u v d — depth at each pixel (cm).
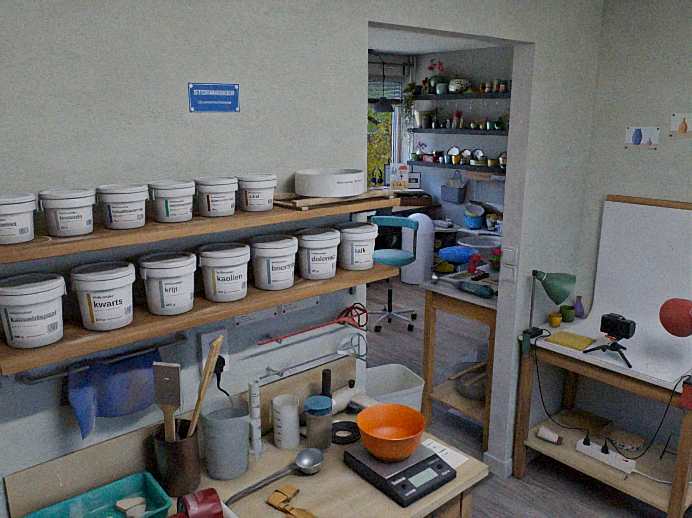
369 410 169.2
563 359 259.9
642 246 271.1
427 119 638.4
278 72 163.5
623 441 278.6
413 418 167.8
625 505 269.8
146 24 137.7
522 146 253.0
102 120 135.2
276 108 165.3
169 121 145.7
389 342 461.2
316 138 176.5
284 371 185.3
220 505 132.4
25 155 126.2
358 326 191.2
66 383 138.9
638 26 260.3
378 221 499.2
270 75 162.1
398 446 154.4
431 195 683.0
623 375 239.8
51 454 141.8
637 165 270.3
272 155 167.3
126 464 154.0
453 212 662.0
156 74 141.4
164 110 144.3
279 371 175.6
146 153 143.4
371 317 517.5
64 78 128.4
